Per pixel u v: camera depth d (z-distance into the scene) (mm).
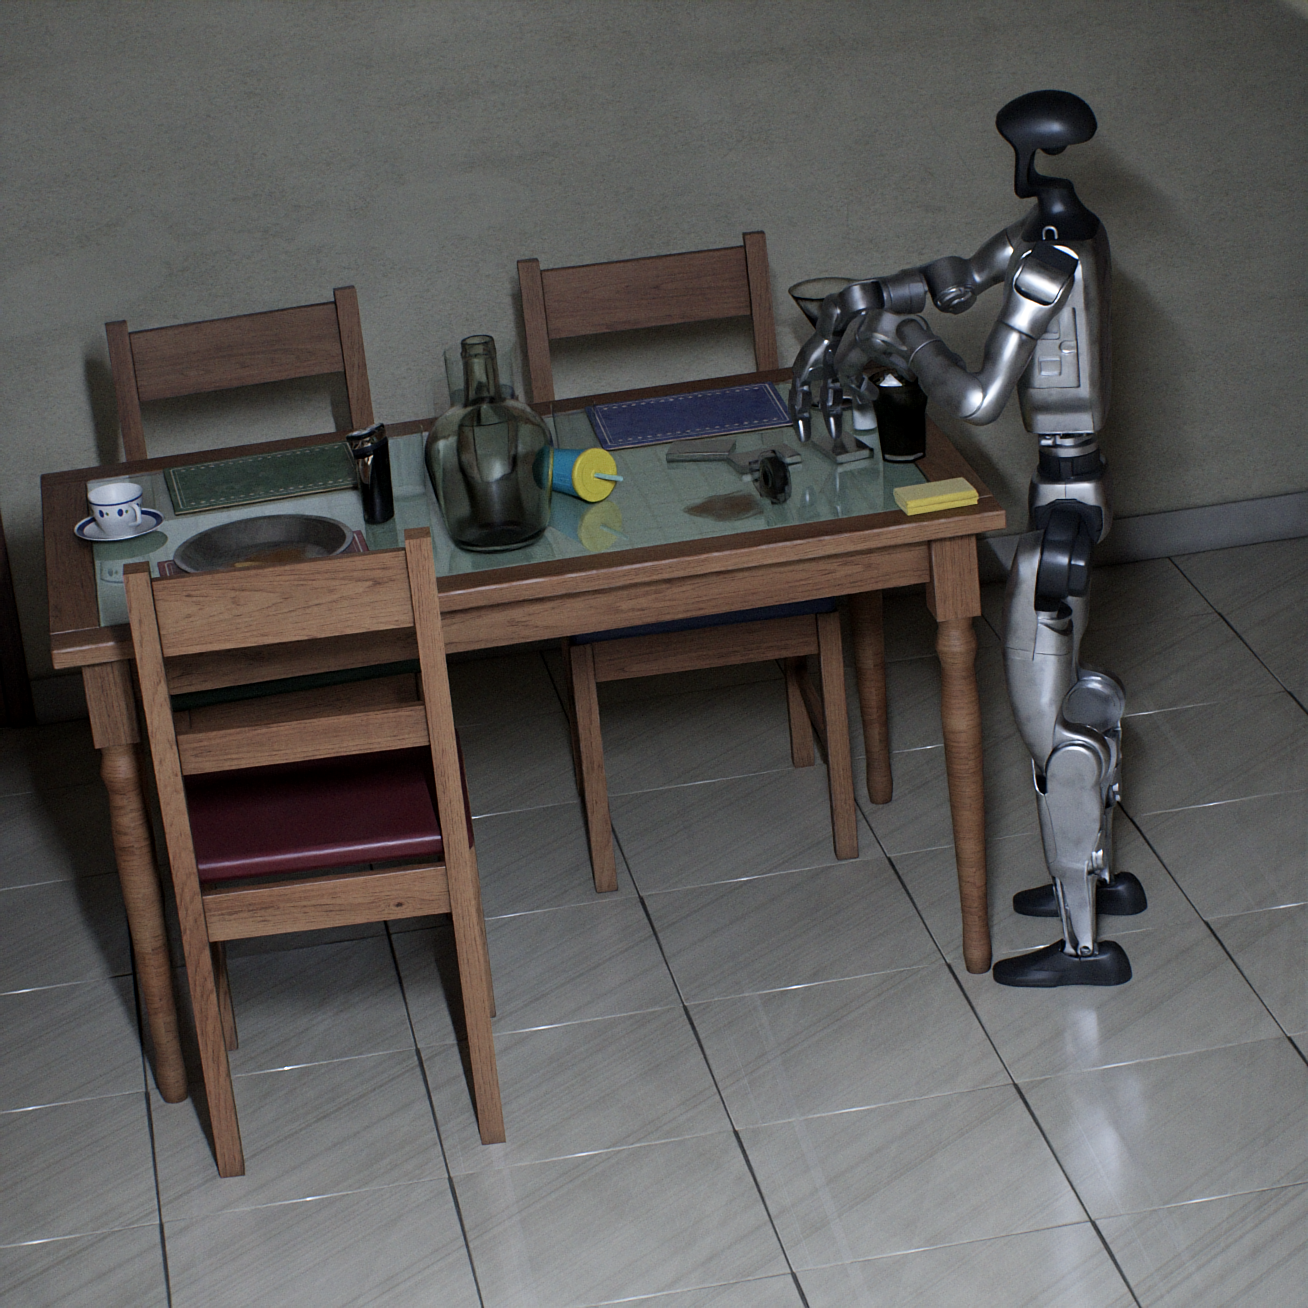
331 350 6142
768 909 5988
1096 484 5428
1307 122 6997
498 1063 5591
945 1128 5282
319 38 6646
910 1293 4887
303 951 6007
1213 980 5614
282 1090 5577
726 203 6873
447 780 5152
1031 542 5397
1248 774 6286
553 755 6644
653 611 5423
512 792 6512
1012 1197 5088
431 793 5362
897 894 5993
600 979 5816
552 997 5775
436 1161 5335
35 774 6791
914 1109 5341
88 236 6705
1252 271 7084
